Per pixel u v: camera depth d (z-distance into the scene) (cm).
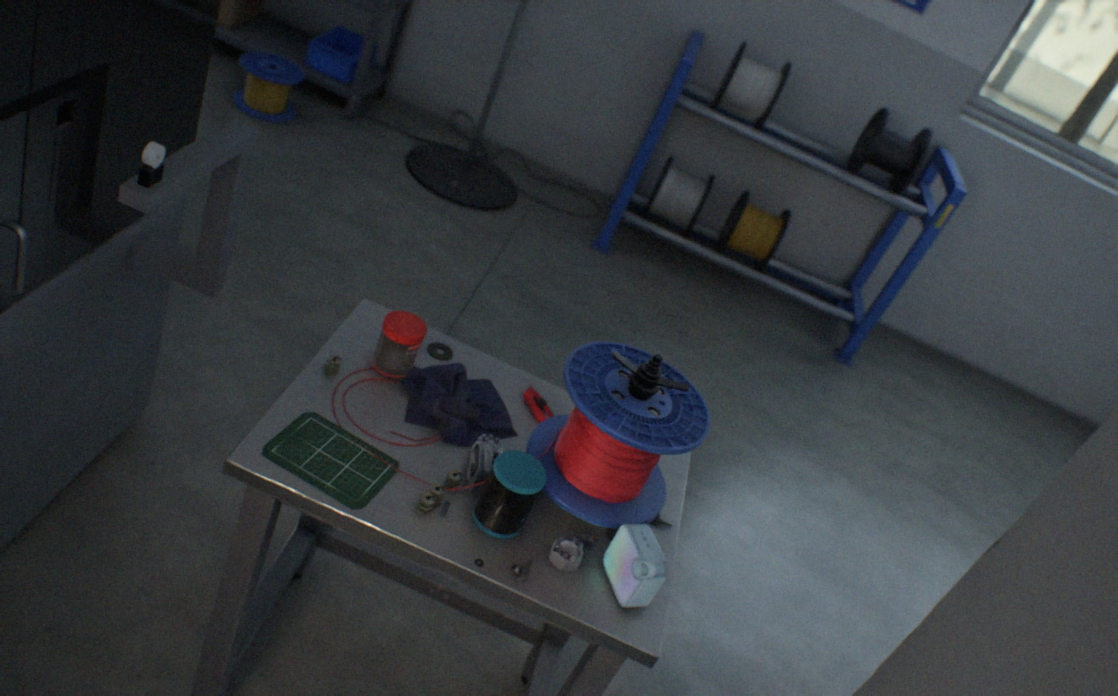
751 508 297.6
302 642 202.6
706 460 308.8
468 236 367.0
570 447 148.9
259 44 405.3
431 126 434.2
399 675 205.0
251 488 143.1
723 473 306.7
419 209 369.3
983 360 444.0
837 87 397.7
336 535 206.0
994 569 173.9
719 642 247.5
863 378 396.5
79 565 196.9
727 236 399.7
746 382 358.0
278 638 201.2
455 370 168.5
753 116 380.7
